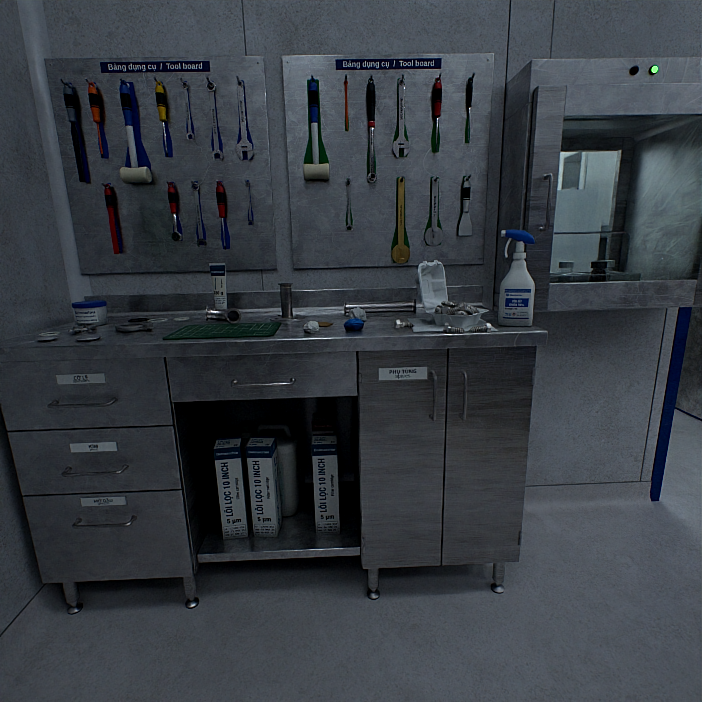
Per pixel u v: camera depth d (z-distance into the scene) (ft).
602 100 4.232
